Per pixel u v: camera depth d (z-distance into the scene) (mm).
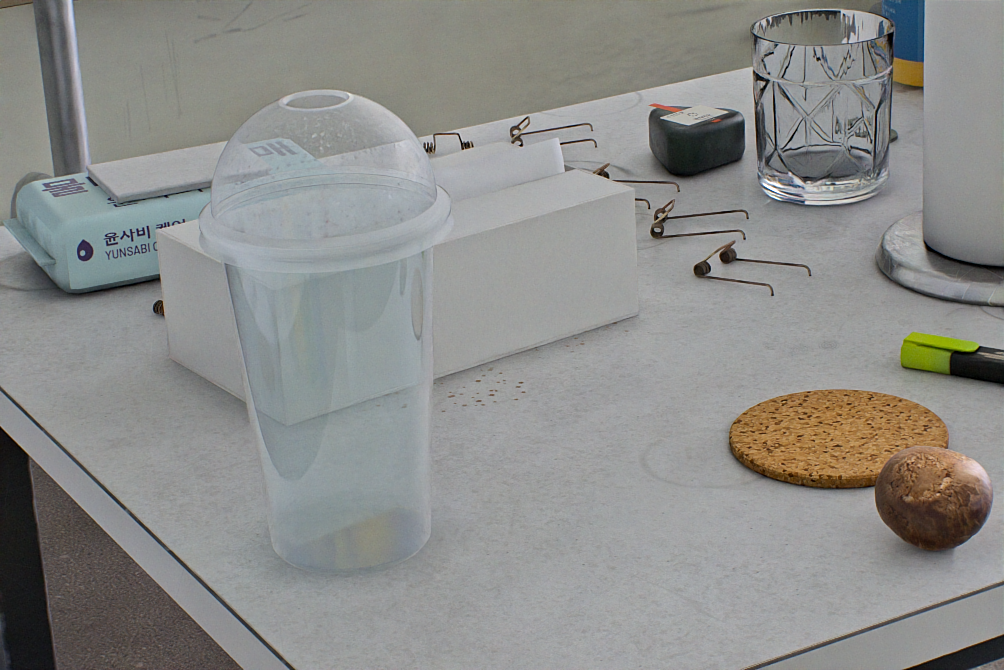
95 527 2829
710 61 3710
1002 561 1037
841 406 1179
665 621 1004
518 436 1181
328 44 3388
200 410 1229
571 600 1025
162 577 1102
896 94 1671
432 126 3507
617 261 1300
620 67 3634
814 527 1076
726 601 1017
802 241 1412
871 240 1408
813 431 1154
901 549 1052
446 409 1215
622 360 1262
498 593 1034
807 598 1016
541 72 3569
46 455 1221
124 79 3256
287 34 3353
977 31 1281
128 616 2625
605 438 1173
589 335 1296
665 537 1074
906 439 1141
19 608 1519
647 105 1677
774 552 1055
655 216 1448
